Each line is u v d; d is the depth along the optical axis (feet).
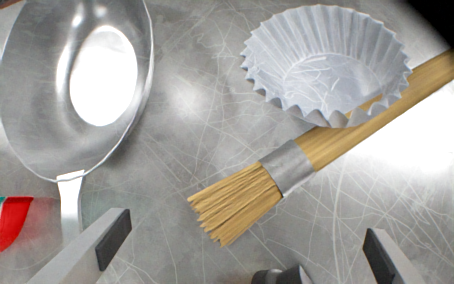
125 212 0.441
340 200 0.504
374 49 0.356
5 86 0.527
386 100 0.303
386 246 0.325
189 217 0.604
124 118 0.586
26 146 0.550
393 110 0.382
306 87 0.454
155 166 0.603
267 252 0.570
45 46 0.557
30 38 0.521
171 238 0.624
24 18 0.481
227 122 0.540
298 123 0.498
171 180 0.599
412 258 0.474
